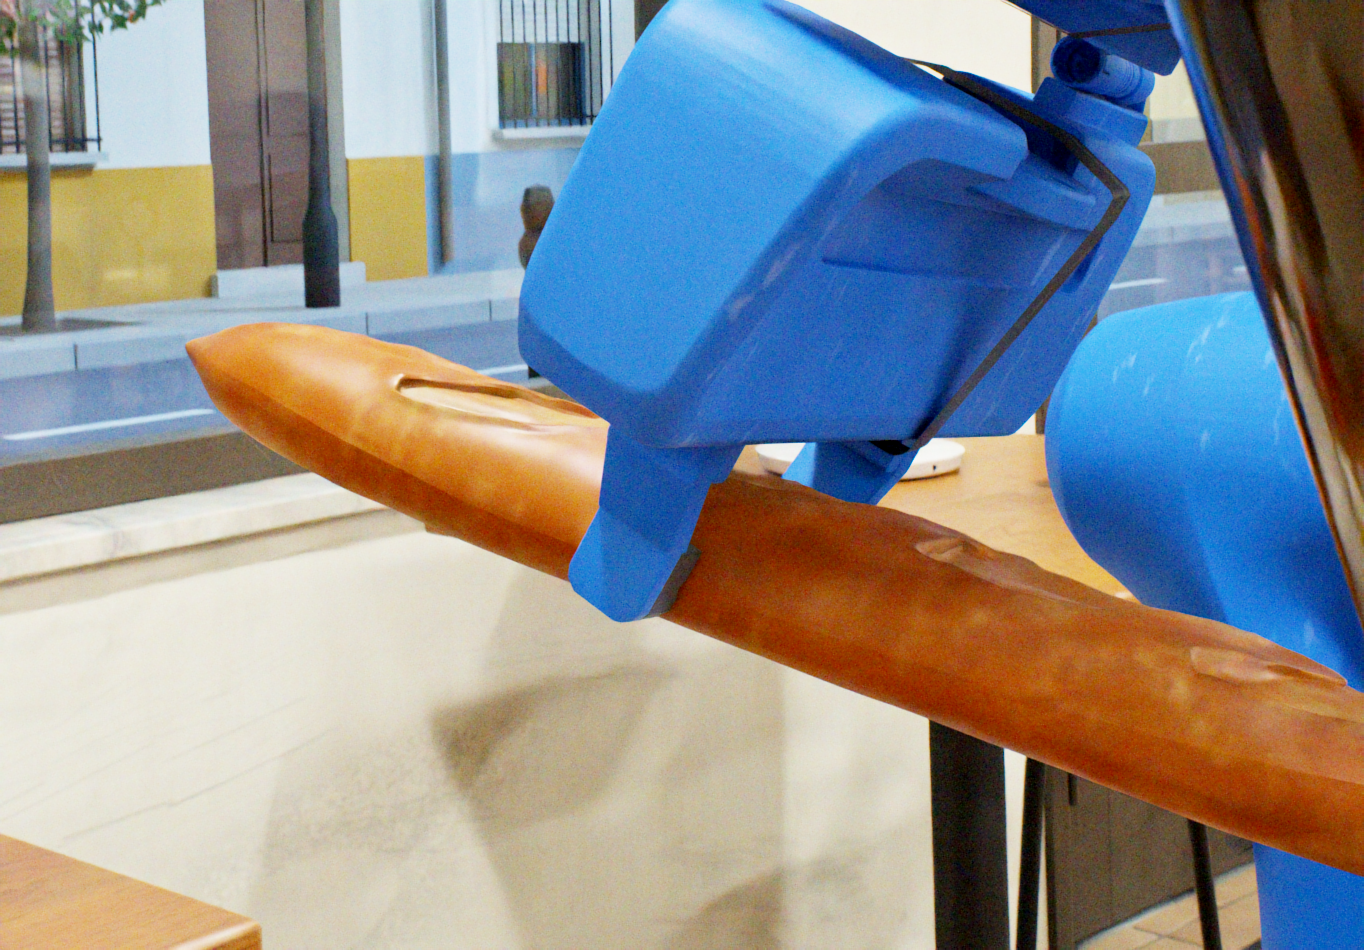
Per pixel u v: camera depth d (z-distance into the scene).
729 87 0.392
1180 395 0.787
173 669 2.009
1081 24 0.433
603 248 0.397
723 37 0.398
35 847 1.102
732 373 0.401
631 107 0.399
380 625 2.175
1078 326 0.543
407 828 2.208
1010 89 0.509
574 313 0.398
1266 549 0.769
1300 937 0.778
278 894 2.100
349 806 2.156
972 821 2.013
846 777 2.687
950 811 2.020
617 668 2.408
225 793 2.053
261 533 2.071
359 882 2.168
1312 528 0.758
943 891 2.033
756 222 0.385
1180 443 0.784
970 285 0.472
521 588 2.305
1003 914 2.028
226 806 2.055
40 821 1.921
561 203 0.402
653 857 2.456
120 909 1.011
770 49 0.395
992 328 0.497
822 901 2.661
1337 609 0.766
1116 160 0.503
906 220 0.434
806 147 0.384
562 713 2.352
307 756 2.118
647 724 2.443
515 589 2.299
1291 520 0.762
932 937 2.813
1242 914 3.158
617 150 0.398
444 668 2.235
